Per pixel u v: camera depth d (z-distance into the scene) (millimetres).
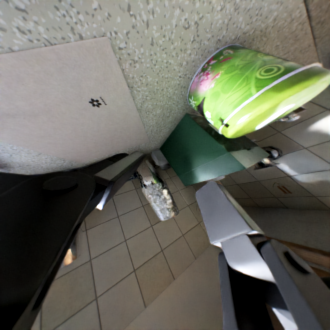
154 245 371
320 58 198
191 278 351
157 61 108
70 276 277
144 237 377
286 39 136
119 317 260
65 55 81
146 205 450
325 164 311
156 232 398
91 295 268
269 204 469
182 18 86
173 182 570
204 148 194
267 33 121
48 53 77
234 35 111
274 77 88
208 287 349
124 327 253
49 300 246
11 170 186
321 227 285
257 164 347
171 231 415
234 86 106
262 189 474
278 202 439
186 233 427
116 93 123
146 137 241
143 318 273
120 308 268
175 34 94
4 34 66
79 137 167
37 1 60
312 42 156
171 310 295
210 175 198
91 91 111
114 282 292
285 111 115
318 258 202
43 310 237
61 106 114
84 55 85
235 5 90
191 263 371
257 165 348
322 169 318
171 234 409
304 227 305
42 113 114
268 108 93
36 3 60
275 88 86
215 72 118
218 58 117
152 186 288
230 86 109
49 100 105
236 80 105
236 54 108
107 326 248
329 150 298
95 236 340
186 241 410
